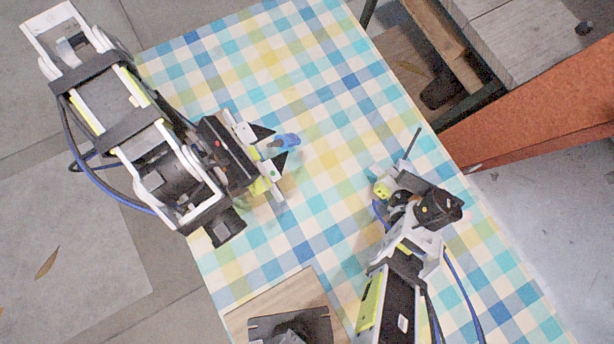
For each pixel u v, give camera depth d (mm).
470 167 855
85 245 1346
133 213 1392
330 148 745
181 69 789
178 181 304
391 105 780
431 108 1224
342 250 683
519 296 669
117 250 1345
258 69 795
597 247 1413
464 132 824
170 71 786
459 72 879
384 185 542
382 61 812
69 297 1290
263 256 675
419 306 350
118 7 1677
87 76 294
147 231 1373
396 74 1289
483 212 715
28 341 1244
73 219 1374
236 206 702
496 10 711
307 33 828
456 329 648
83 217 1377
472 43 721
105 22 1650
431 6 850
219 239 360
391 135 758
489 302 664
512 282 676
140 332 1268
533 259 1391
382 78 799
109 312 1280
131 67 323
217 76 787
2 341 1241
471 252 690
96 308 1282
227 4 1703
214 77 786
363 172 732
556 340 648
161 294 1307
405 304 342
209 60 798
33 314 1270
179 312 1291
